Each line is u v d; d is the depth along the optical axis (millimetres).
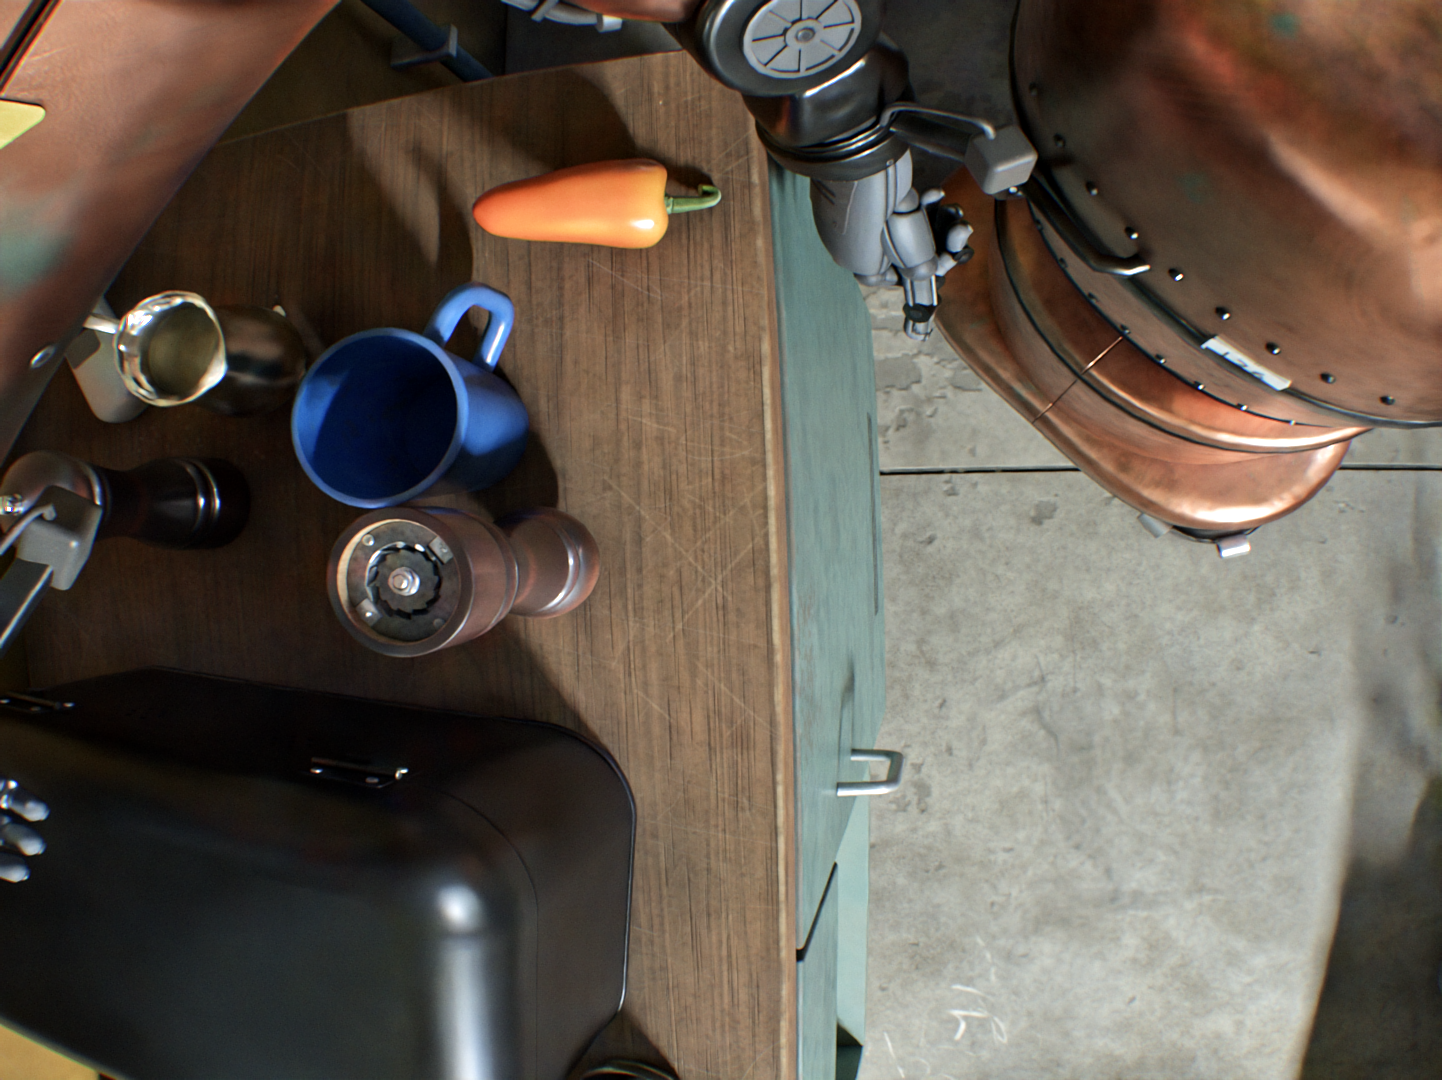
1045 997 1229
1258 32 261
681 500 466
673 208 440
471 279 481
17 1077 495
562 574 424
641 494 470
